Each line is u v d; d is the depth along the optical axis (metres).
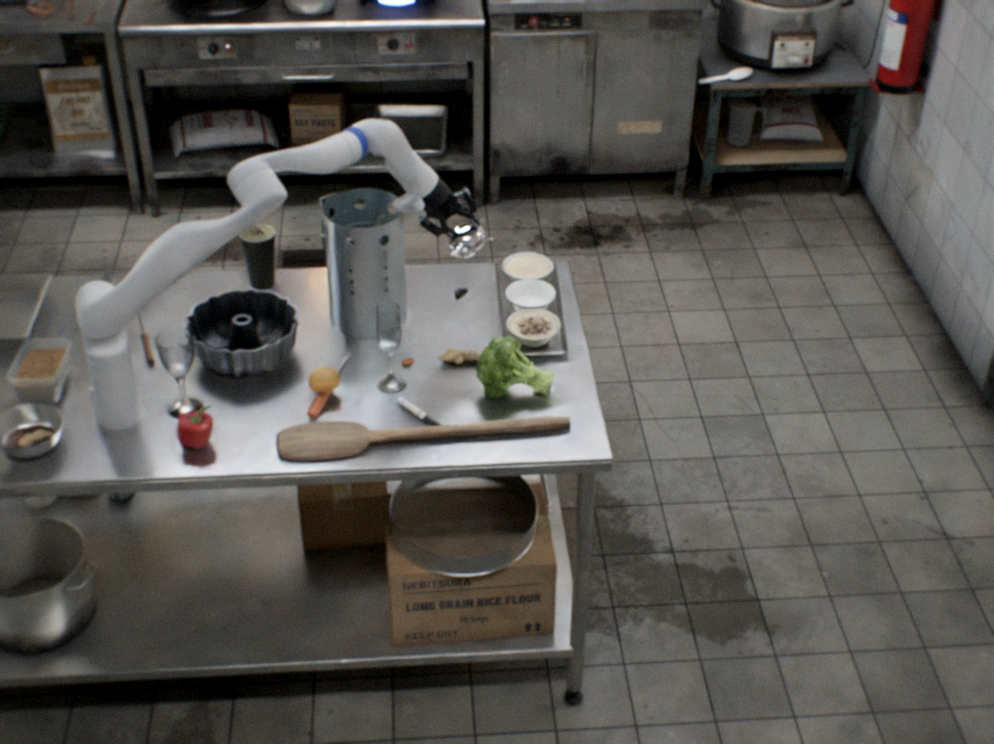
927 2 4.662
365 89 5.778
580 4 4.963
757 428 4.338
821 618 3.688
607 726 3.390
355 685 3.485
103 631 3.355
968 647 3.611
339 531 3.559
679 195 5.497
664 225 5.342
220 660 3.285
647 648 3.596
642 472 4.161
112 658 3.286
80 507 3.712
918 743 3.359
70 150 5.346
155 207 5.327
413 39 4.999
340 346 3.255
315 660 3.288
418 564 3.206
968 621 3.686
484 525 3.311
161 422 3.018
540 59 5.099
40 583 3.479
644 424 4.348
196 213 5.376
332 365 3.194
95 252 5.136
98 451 2.936
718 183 5.618
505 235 5.268
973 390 4.511
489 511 3.362
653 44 5.100
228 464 2.907
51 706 3.421
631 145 5.340
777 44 5.161
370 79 5.076
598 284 4.999
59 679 3.249
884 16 5.272
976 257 4.507
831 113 5.962
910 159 5.058
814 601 3.738
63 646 3.315
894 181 5.231
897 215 5.213
